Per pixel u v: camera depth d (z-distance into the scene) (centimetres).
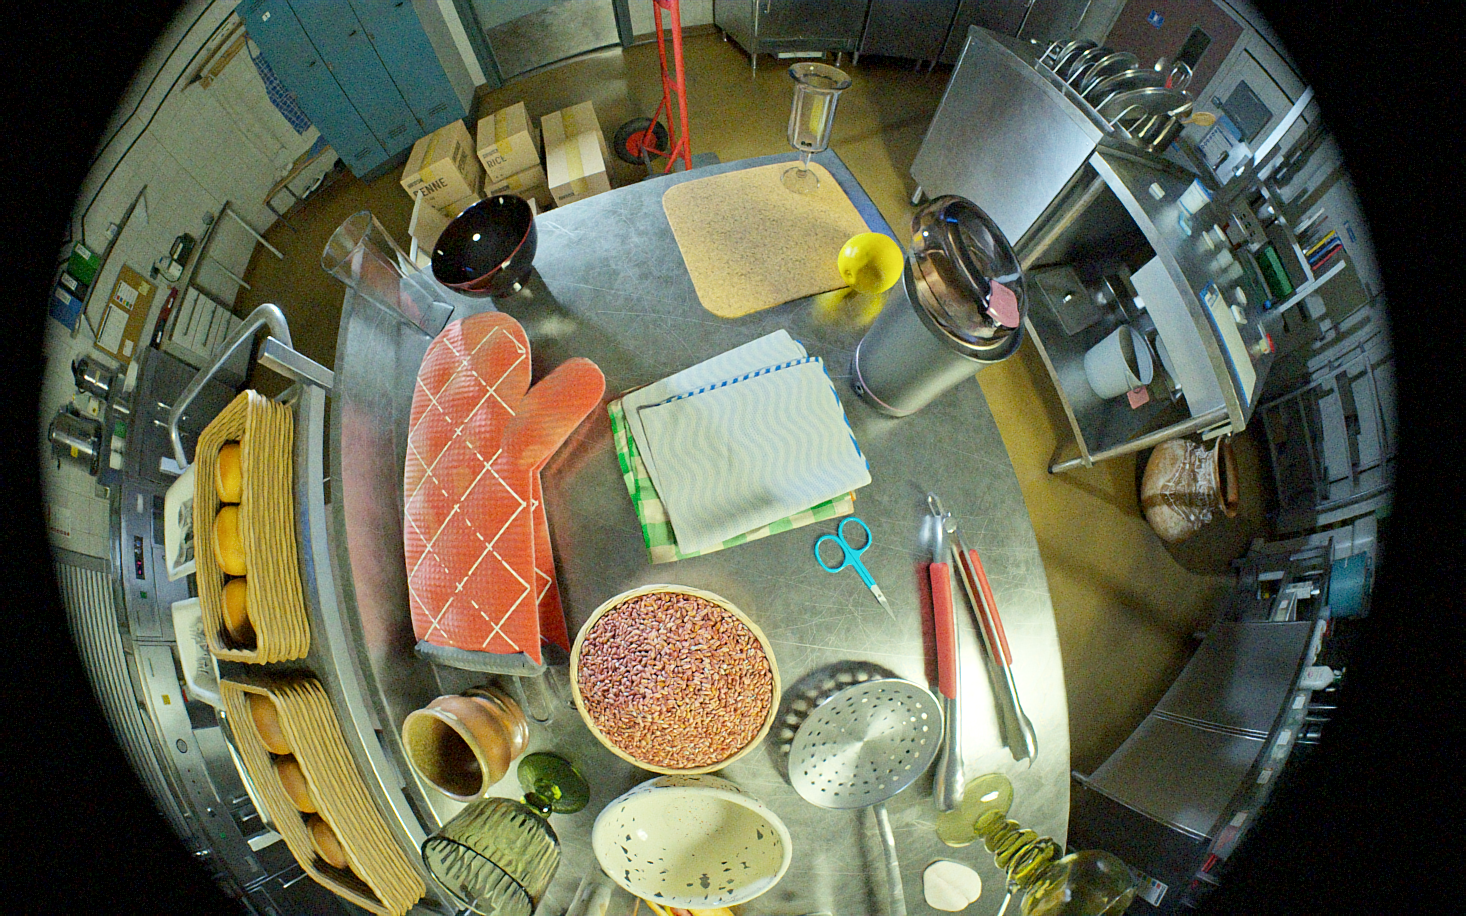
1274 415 89.4
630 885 17.5
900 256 33.2
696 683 20.9
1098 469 118.2
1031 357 131.8
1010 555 30.3
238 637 18.8
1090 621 101.3
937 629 28.1
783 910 19.9
